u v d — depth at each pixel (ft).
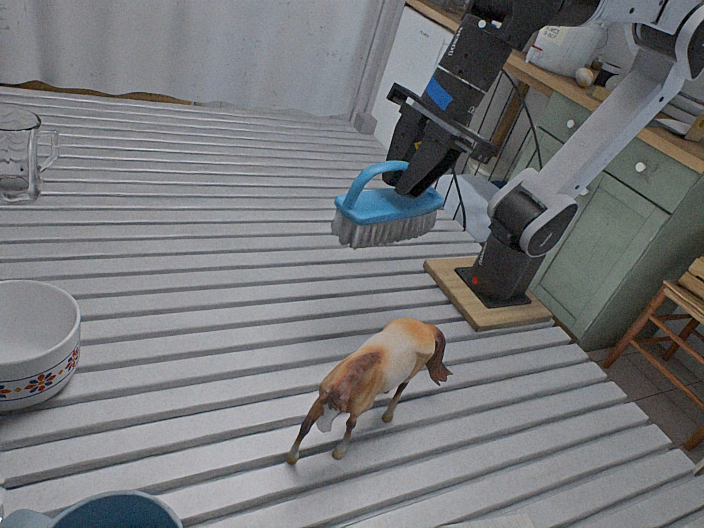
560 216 2.279
